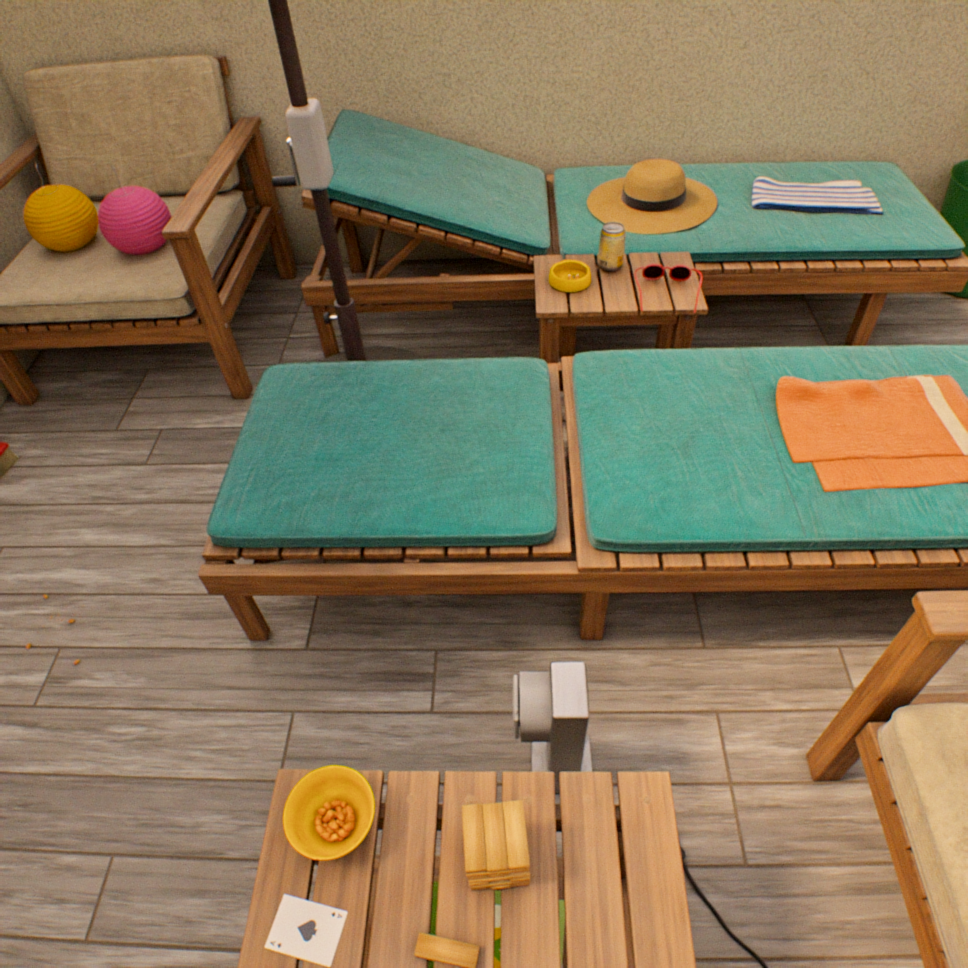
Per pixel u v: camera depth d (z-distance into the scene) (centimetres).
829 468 140.6
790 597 164.5
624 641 159.1
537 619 164.0
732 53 216.5
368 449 151.0
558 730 114.1
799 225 205.7
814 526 131.8
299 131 151.3
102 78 214.0
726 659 154.8
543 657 157.4
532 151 241.4
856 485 137.3
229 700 153.8
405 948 85.2
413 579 137.6
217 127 220.7
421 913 87.8
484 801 96.8
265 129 237.4
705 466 143.2
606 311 173.3
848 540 129.9
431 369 168.3
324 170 158.3
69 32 214.9
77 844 134.3
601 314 173.9
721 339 231.4
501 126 235.4
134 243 198.5
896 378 158.3
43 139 223.1
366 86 226.7
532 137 237.9
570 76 223.2
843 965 115.3
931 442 143.8
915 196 216.7
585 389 161.2
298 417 158.9
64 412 222.7
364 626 164.9
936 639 93.8
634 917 86.3
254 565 139.6
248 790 140.3
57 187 200.9
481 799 97.0
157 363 237.4
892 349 166.3
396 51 218.8
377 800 97.5
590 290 179.4
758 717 145.5
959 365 160.7
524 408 157.3
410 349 235.4
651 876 89.3
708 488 139.3
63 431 216.7
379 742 146.0
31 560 182.6
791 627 159.2
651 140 237.5
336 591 141.4
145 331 204.6
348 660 159.2
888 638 156.0
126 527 188.8
